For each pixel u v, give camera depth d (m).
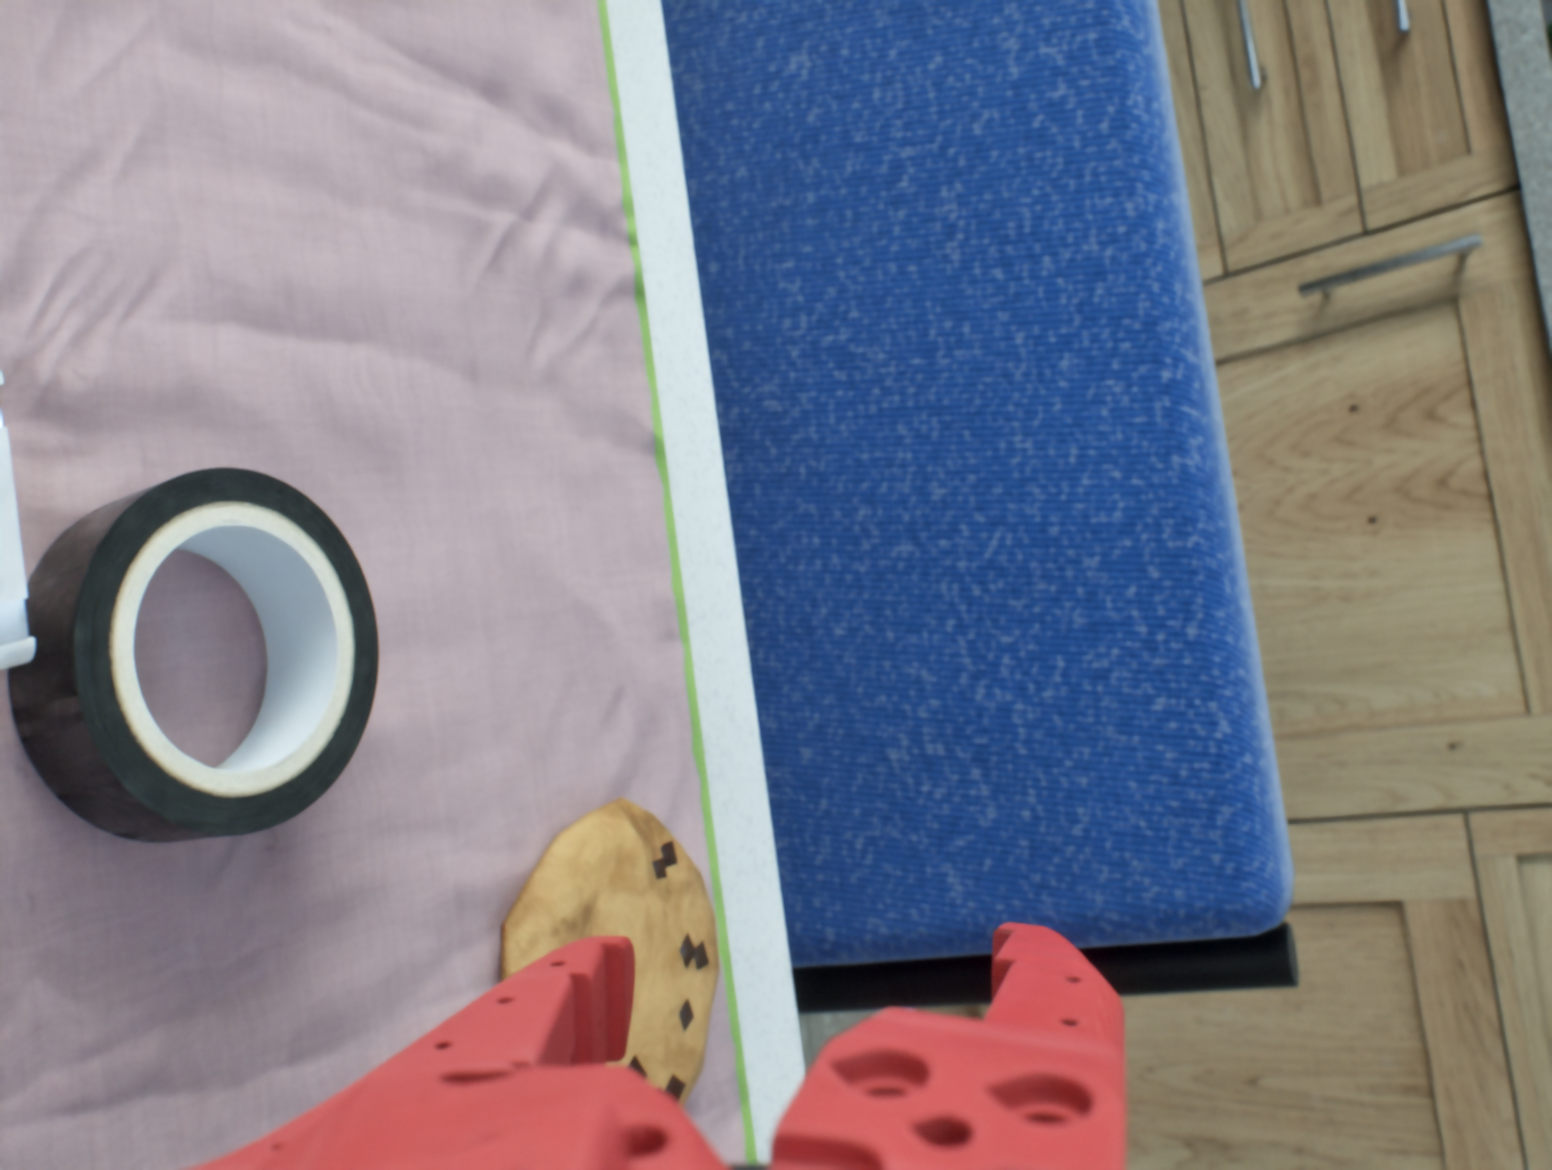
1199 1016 1.426
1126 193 0.509
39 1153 0.220
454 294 0.322
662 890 0.333
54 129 0.249
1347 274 1.276
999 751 0.525
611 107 0.381
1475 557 1.266
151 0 0.269
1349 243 1.317
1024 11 0.528
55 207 0.247
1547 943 1.238
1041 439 0.521
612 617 0.349
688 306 0.397
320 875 0.269
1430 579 1.288
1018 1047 0.087
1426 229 1.277
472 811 0.303
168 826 0.225
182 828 0.225
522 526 0.328
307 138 0.294
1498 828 1.252
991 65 0.533
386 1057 0.275
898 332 0.546
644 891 0.328
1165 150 0.511
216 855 0.252
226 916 0.252
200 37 0.277
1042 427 0.521
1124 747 0.505
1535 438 1.228
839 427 0.556
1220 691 0.492
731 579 0.393
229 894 0.253
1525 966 1.242
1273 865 0.487
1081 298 0.516
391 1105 0.078
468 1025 0.123
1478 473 1.263
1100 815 0.508
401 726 0.291
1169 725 0.498
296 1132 0.102
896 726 0.543
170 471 0.257
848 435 0.555
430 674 0.299
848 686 0.552
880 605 0.547
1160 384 0.502
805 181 0.565
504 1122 0.075
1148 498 0.503
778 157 0.571
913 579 0.541
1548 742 1.227
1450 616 1.279
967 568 0.532
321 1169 0.073
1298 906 1.365
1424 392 1.288
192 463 0.261
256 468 0.272
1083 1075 0.080
